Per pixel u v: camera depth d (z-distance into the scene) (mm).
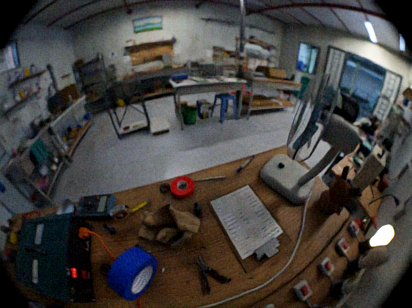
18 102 518
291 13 1914
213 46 3393
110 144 1974
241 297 202
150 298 195
